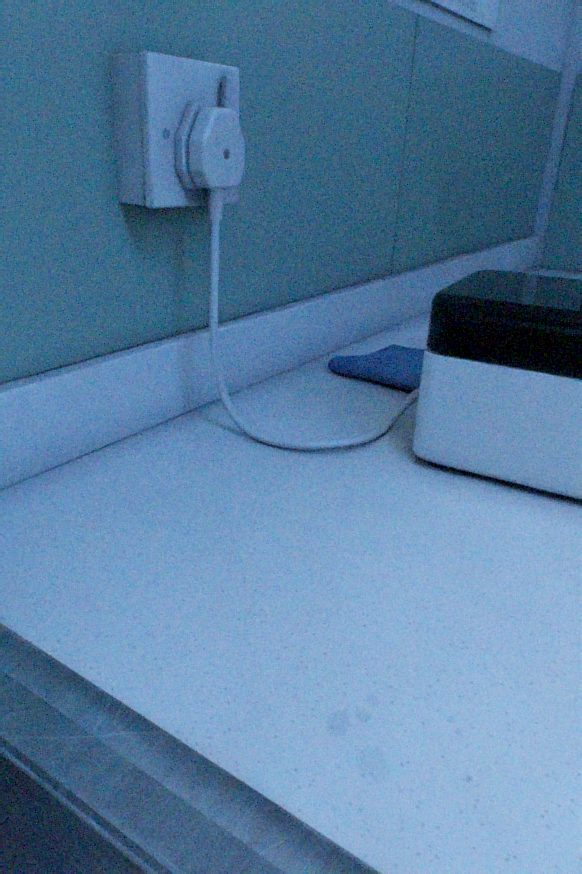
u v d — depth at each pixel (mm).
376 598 320
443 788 226
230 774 224
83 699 250
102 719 242
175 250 486
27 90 363
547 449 406
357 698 261
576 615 314
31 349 406
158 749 231
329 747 240
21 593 312
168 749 231
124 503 392
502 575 341
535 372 395
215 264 455
